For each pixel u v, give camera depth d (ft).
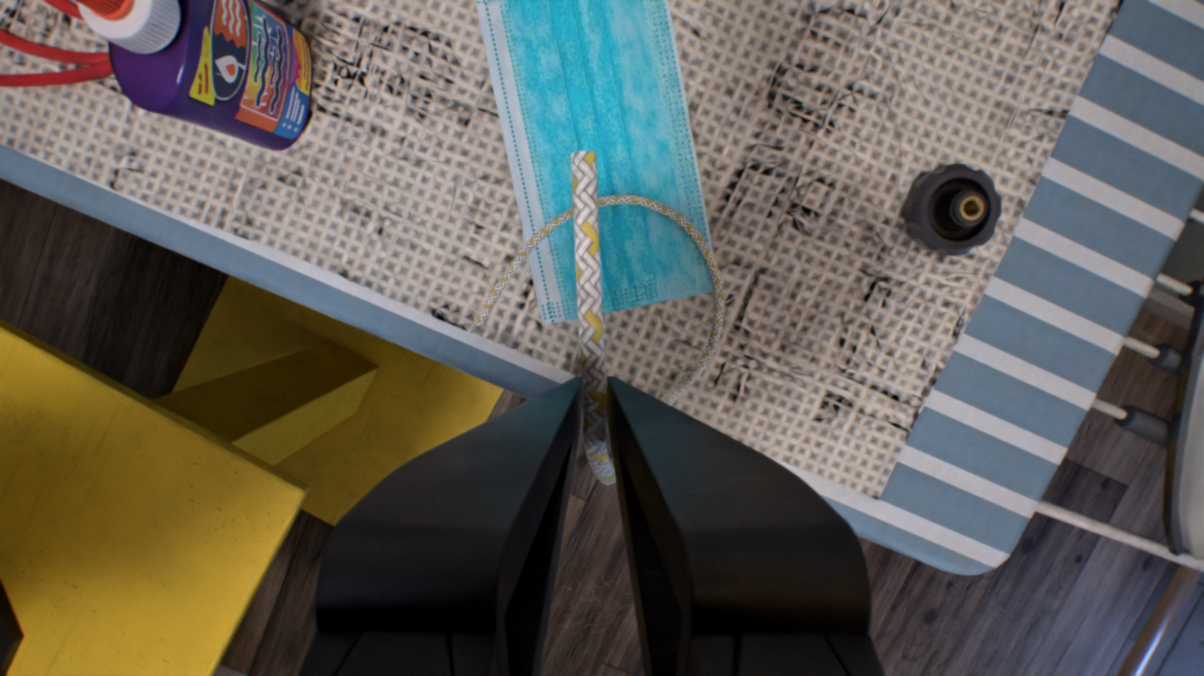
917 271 1.143
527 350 1.157
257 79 0.931
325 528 4.165
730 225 1.134
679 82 1.101
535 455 0.314
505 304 1.147
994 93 1.107
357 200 1.124
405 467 0.291
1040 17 1.092
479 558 0.229
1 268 3.957
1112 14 1.091
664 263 1.138
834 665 0.218
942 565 1.220
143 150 1.113
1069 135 1.120
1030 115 1.111
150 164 1.115
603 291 1.140
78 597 1.315
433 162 1.119
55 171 1.121
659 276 1.140
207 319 4.000
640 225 1.124
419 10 1.089
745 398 1.169
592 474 4.128
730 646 0.224
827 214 1.132
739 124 1.114
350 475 4.075
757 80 1.105
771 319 1.153
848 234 1.137
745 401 1.169
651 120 1.108
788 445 1.180
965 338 1.162
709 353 1.013
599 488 4.139
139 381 4.045
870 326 1.155
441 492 0.267
